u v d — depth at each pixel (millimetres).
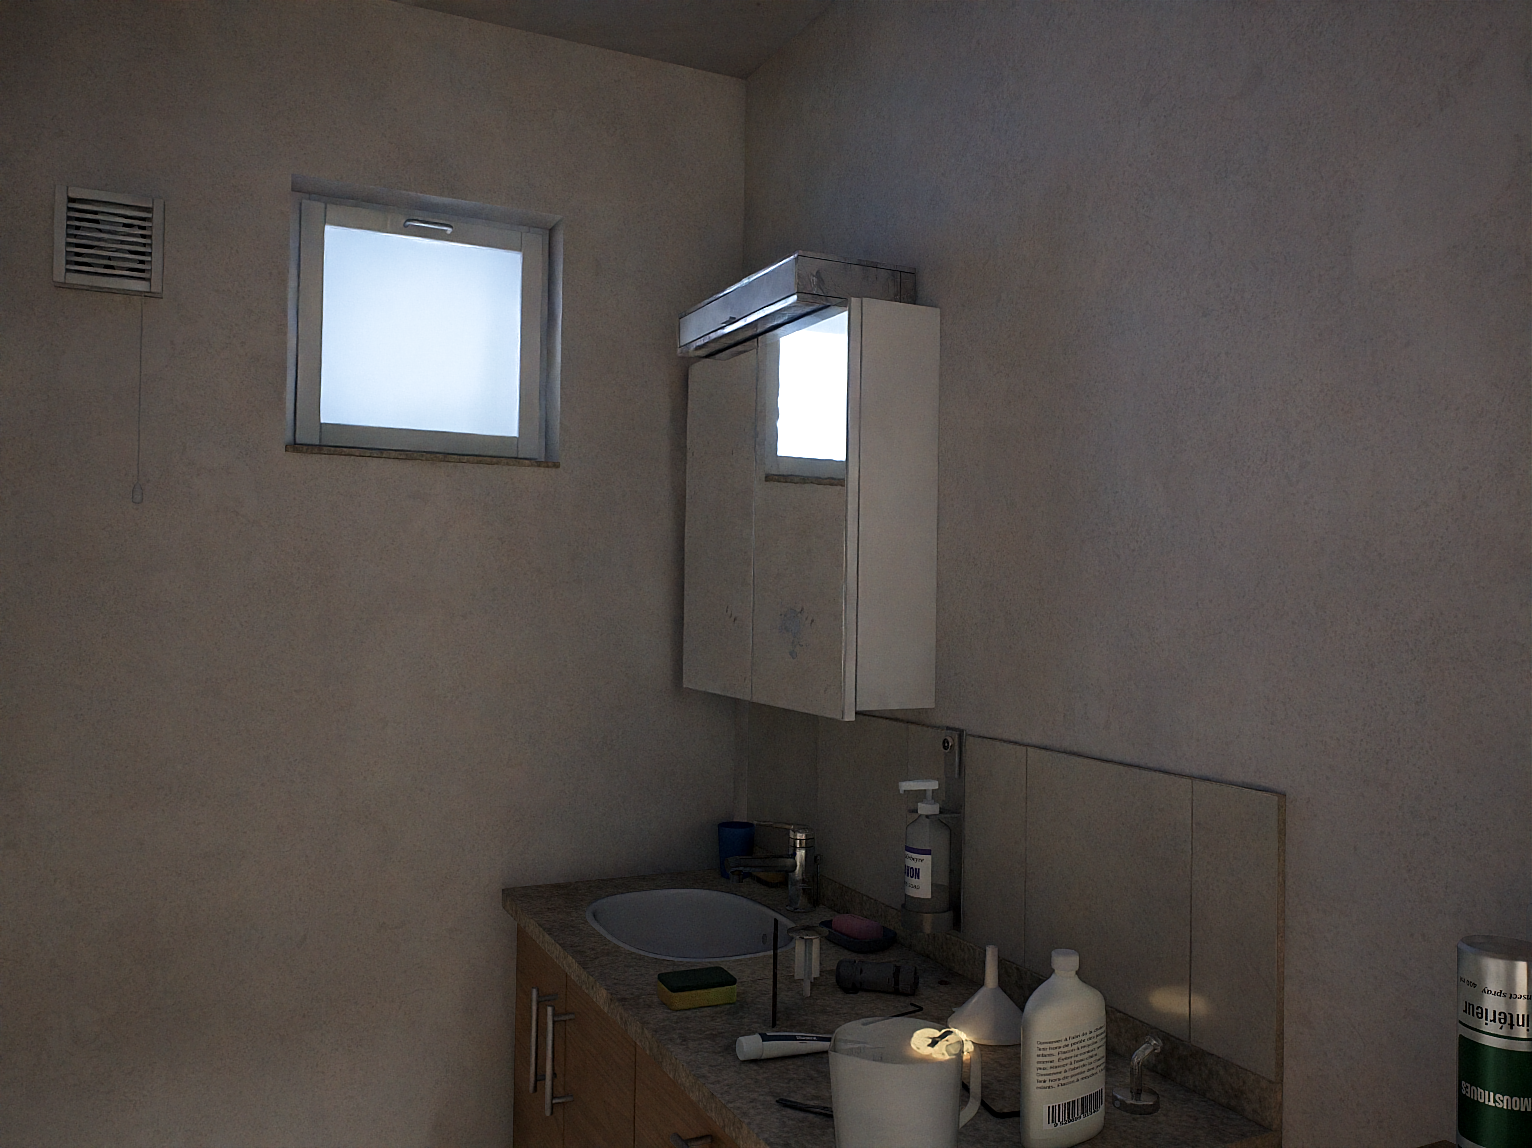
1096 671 1540
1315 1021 1233
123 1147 2034
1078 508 1578
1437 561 1125
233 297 2120
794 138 2348
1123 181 1516
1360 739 1194
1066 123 1617
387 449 2299
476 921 2296
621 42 2396
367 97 2222
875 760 1999
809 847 2103
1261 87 1323
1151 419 1462
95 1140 2016
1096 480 1548
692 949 2207
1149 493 1462
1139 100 1493
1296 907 1257
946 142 1874
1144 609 1465
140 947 2048
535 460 2456
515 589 2335
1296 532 1268
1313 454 1251
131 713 2045
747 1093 1335
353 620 2203
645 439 2455
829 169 2216
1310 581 1251
